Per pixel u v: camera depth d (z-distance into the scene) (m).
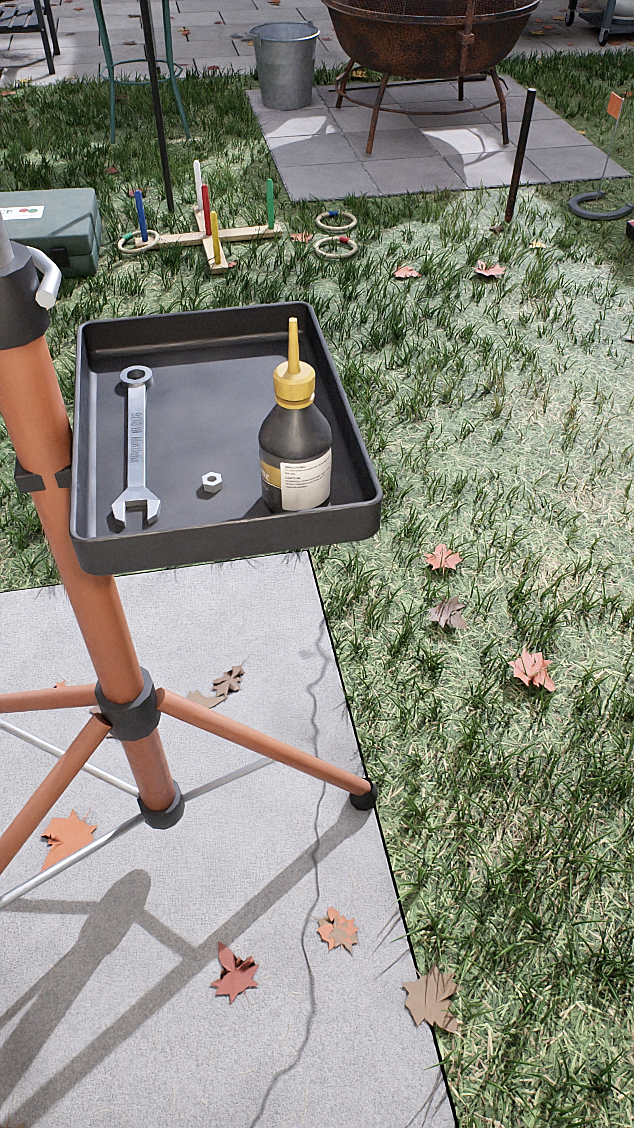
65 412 0.534
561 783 1.097
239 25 4.060
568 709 1.181
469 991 0.914
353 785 1.020
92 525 0.502
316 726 1.156
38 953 0.938
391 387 1.774
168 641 1.265
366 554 1.407
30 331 0.466
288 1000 0.903
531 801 1.078
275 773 1.103
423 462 1.588
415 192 2.535
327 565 1.388
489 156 2.750
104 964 0.930
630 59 3.490
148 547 0.464
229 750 1.128
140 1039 0.876
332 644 1.282
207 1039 0.876
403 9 2.391
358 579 1.365
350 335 1.925
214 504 0.517
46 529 0.590
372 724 1.163
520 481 1.548
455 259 2.217
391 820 1.059
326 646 1.258
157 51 3.712
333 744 1.135
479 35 2.462
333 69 3.514
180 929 0.957
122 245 2.277
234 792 1.083
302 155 2.754
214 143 2.862
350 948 0.940
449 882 1.001
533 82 3.268
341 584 1.357
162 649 1.254
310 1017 0.891
